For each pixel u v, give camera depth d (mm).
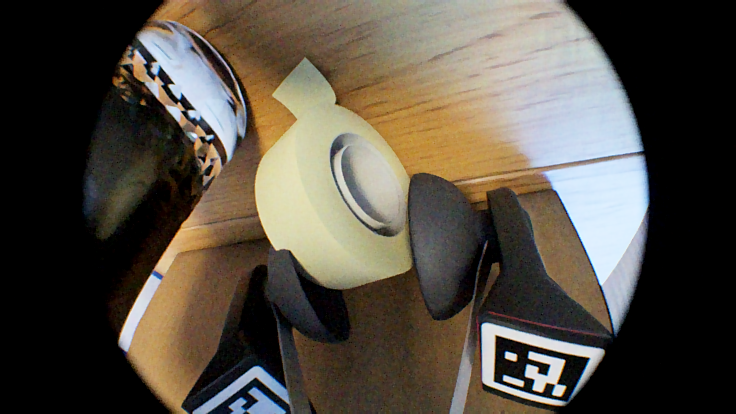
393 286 100
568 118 79
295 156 54
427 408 68
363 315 97
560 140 85
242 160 112
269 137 101
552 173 96
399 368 79
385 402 73
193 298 146
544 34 62
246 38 73
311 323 57
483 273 54
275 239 61
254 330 58
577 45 61
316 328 58
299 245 58
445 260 50
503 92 76
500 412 60
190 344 121
